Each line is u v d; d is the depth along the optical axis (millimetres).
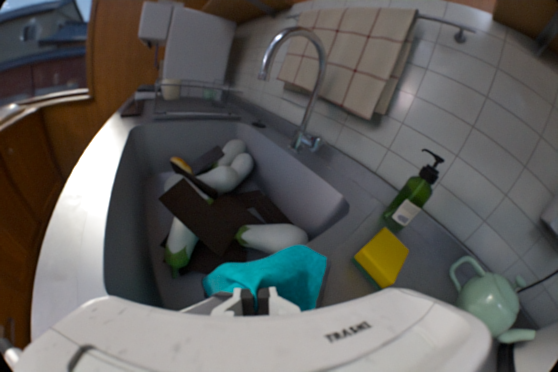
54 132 496
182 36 484
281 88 581
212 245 283
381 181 356
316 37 256
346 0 289
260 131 532
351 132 411
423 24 184
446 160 239
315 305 129
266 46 595
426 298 53
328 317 61
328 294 144
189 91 681
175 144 443
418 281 175
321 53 295
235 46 803
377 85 281
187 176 386
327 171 410
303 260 165
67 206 99
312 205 391
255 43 650
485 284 95
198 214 288
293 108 555
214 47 610
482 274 111
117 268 107
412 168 304
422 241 269
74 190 119
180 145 457
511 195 127
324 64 319
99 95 681
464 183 213
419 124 272
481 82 140
